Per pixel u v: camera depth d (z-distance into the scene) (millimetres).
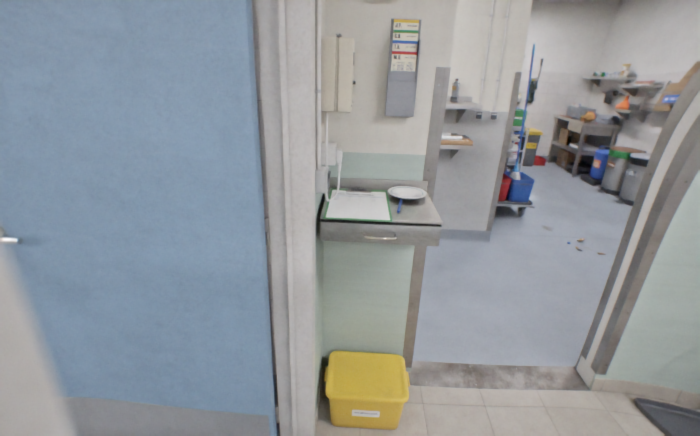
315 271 1325
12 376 146
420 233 1187
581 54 5903
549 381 1900
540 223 3921
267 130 1009
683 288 1596
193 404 1352
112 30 873
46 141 991
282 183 1065
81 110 953
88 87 929
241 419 1366
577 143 5860
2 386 143
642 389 1819
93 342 1266
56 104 950
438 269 2960
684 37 4613
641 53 5088
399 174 1468
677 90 4451
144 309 1193
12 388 147
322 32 1211
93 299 1191
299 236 1120
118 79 918
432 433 1623
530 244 3439
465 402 1783
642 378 1802
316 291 1397
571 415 1705
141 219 1067
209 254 1100
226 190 1019
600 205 4527
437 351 2106
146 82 918
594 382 1822
